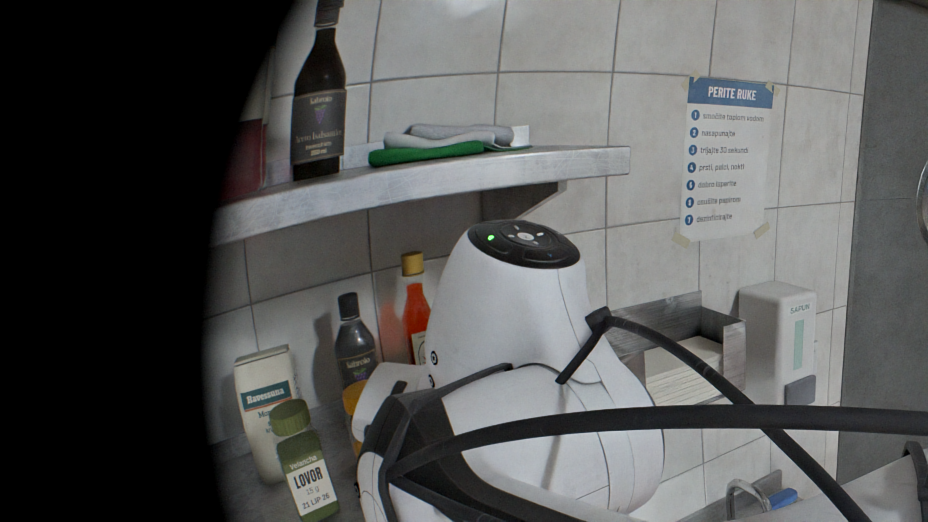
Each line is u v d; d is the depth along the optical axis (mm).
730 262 1175
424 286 672
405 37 530
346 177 348
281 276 469
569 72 774
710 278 1143
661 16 871
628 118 891
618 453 282
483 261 260
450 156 501
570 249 308
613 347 985
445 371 279
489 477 194
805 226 1328
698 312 1131
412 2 517
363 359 528
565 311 287
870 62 1342
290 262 478
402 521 180
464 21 597
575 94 795
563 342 281
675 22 898
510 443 226
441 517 180
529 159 505
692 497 1239
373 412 288
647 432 304
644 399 312
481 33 628
